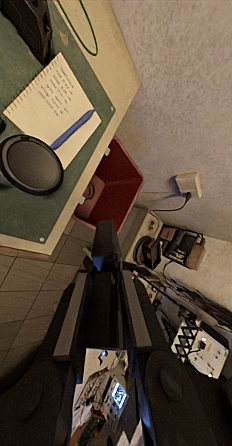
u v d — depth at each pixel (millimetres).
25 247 226
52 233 252
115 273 85
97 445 1045
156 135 400
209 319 871
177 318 1001
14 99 166
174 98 289
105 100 246
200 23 189
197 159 411
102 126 256
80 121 211
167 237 1154
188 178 478
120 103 271
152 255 946
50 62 179
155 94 299
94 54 212
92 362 778
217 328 828
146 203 1025
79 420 839
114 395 926
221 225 764
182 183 522
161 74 261
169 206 865
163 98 299
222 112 272
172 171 521
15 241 214
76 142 224
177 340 706
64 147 214
